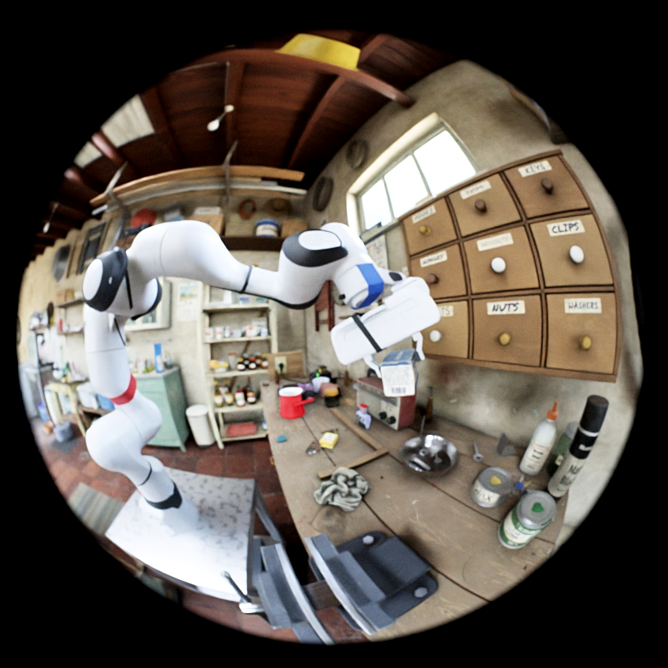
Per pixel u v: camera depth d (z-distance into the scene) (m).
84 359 0.722
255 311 1.855
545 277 0.145
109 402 0.771
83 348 0.716
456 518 0.144
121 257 0.128
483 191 0.205
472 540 0.080
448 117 0.208
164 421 1.068
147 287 0.220
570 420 0.118
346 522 0.197
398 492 0.258
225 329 1.555
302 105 0.467
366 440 0.459
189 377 1.541
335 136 0.850
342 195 1.107
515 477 0.159
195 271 0.232
